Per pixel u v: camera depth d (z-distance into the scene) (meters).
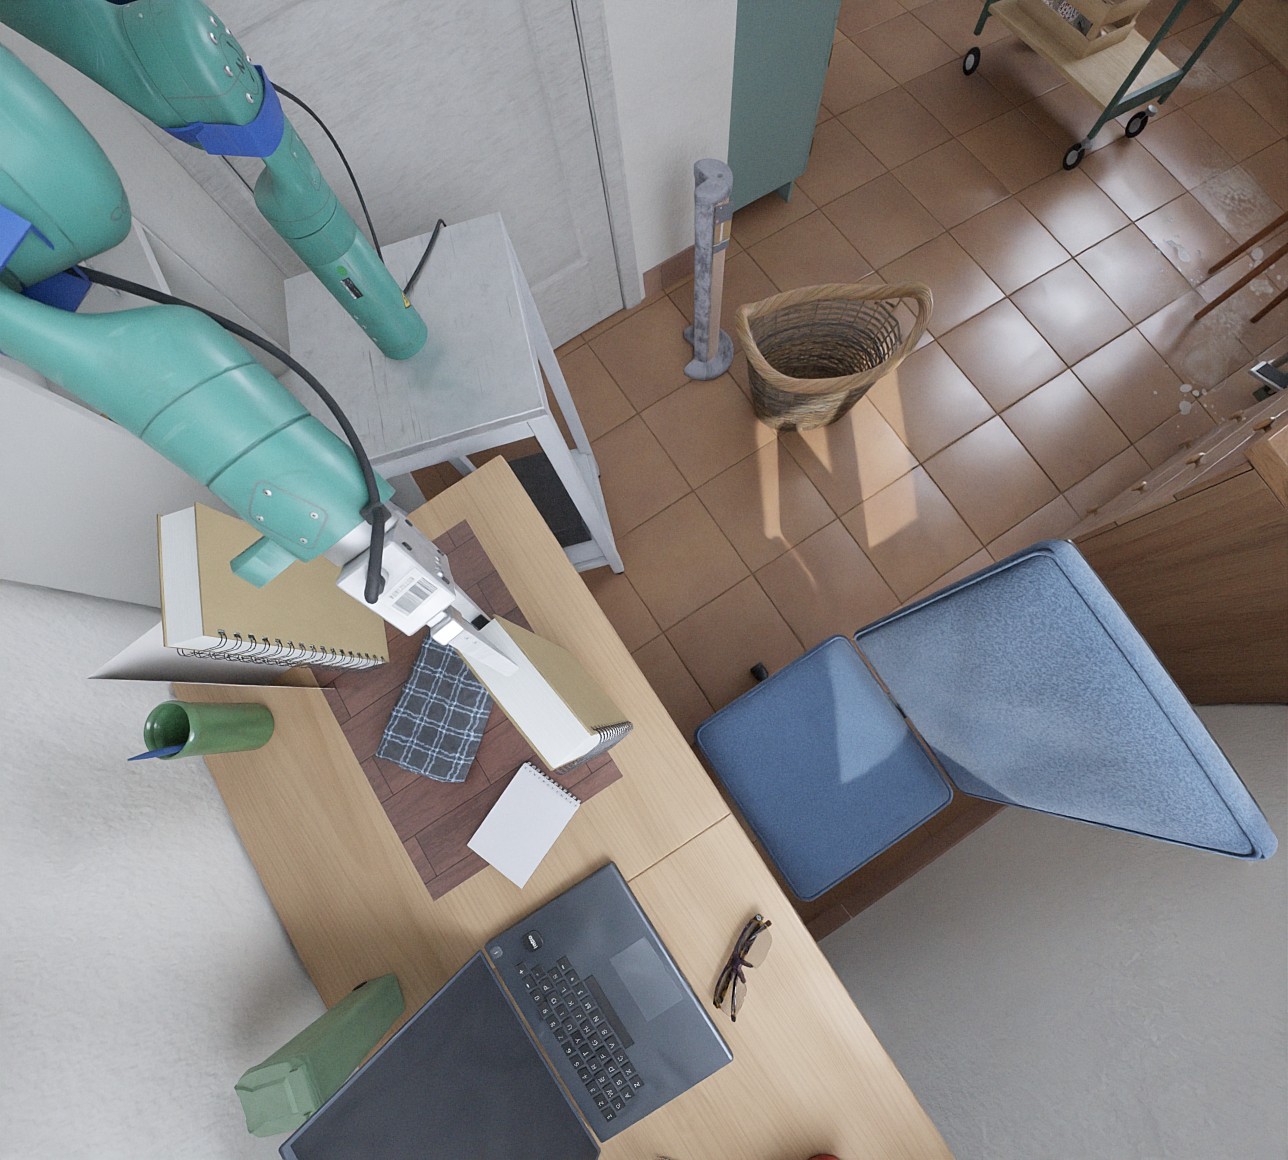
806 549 1.291
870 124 1.454
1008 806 1.110
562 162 0.947
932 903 0.971
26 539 0.416
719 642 1.271
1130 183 1.394
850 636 1.259
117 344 0.133
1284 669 0.772
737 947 0.477
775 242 1.409
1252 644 0.802
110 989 0.351
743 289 1.394
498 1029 0.440
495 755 0.520
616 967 0.475
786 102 1.122
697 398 1.357
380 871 0.511
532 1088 0.431
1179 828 0.390
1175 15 0.973
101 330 0.130
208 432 0.158
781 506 1.308
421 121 0.758
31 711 0.405
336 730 0.531
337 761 0.527
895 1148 0.457
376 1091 0.330
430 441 0.572
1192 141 1.408
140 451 0.420
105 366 0.134
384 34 0.635
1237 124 1.413
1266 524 0.687
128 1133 0.310
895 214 1.406
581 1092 0.462
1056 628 0.399
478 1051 0.411
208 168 0.645
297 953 0.513
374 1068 0.338
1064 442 1.297
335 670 0.487
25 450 0.358
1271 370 1.170
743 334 1.008
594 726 0.331
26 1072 0.282
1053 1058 0.557
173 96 0.292
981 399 1.322
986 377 1.330
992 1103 0.555
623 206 1.099
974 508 1.285
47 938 0.333
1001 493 1.287
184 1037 0.377
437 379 0.579
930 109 1.454
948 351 1.344
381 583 0.194
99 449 0.396
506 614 0.538
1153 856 0.725
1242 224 1.363
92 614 0.509
